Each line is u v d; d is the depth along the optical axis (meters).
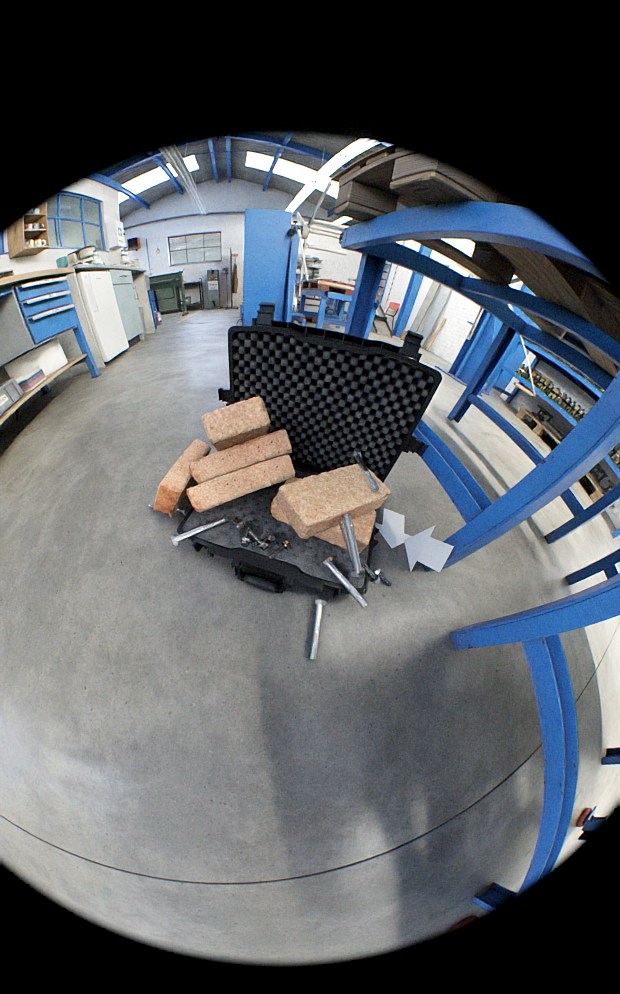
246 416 0.294
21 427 0.781
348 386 0.360
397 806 0.234
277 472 0.397
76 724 0.263
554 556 0.574
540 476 0.206
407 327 3.315
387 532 0.541
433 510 0.605
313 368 0.349
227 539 0.427
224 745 0.292
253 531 0.442
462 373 1.784
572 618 0.164
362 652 0.389
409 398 0.337
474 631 0.348
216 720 0.312
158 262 2.926
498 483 0.755
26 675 0.281
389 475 0.666
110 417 0.769
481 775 0.244
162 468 0.603
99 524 0.487
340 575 0.388
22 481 0.555
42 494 0.527
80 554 0.440
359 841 0.198
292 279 1.202
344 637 0.403
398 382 0.315
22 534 0.447
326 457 0.506
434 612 0.439
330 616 0.423
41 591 0.380
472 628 0.354
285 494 0.366
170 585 0.428
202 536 0.426
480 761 0.262
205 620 0.400
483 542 0.356
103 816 0.175
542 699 0.186
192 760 0.271
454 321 2.239
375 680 0.363
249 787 0.256
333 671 0.369
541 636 0.211
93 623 0.367
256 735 0.305
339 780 0.268
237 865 0.164
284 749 0.296
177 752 0.275
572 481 0.178
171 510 0.455
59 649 0.327
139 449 0.649
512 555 0.548
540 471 0.204
